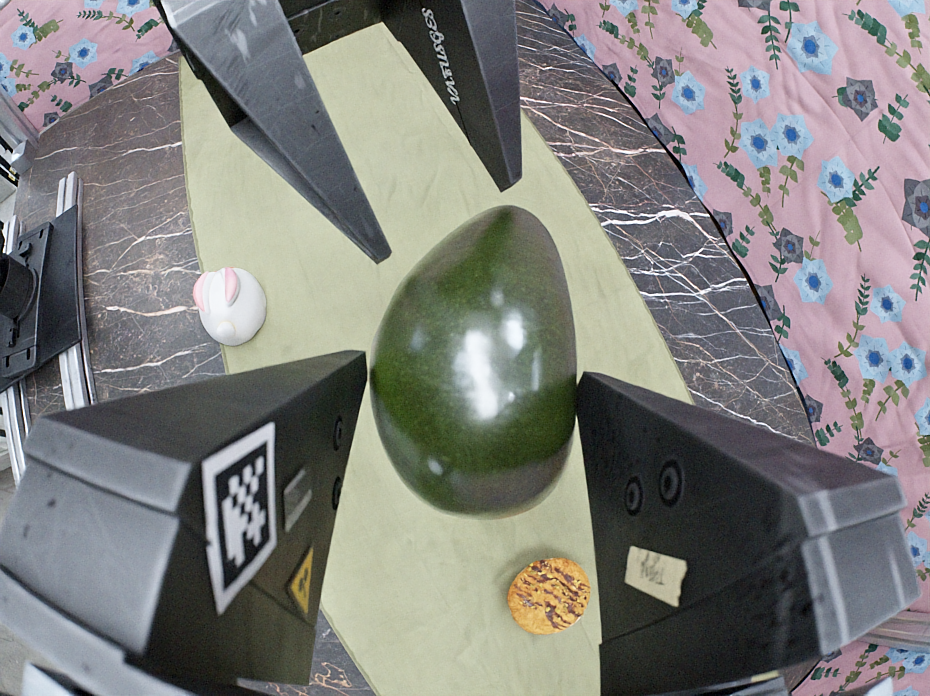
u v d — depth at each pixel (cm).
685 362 43.8
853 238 31.2
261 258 41.9
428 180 46.4
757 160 39.5
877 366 32.0
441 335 11.1
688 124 47.1
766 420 43.1
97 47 39.4
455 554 36.1
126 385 36.5
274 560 5.5
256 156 45.3
